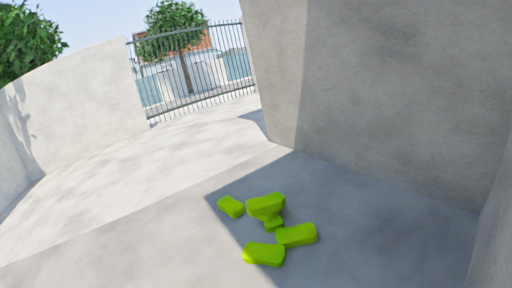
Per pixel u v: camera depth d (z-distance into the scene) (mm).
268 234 838
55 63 2460
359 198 903
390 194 853
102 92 3218
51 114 2622
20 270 517
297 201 1012
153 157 2179
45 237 895
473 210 512
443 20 437
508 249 151
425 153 702
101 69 3099
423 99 642
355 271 554
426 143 686
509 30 224
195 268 709
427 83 602
